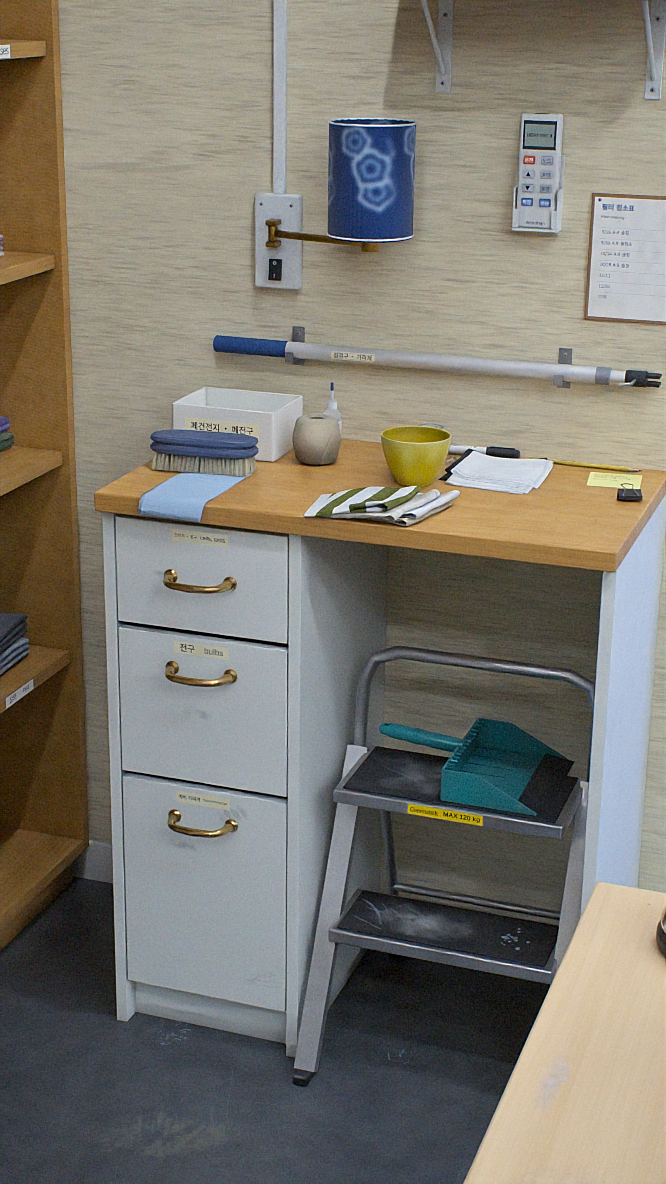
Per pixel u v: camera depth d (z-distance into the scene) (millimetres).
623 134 2519
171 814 2635
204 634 2824
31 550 3019
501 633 2815
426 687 2888
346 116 2643
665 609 2713
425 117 2604
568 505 2466
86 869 3221
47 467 2896
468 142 2595
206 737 2584
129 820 2674
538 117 2525
